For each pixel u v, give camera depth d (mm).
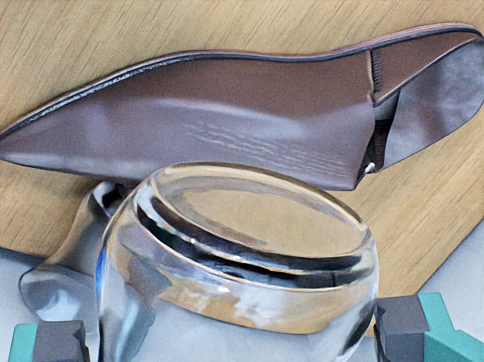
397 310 258
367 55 629
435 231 753
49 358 250
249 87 600
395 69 616
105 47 609
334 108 599
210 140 591
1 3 579
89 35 602
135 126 598
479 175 729
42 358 250
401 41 637
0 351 641
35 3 583
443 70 652
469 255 766
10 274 703
